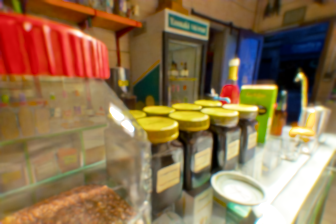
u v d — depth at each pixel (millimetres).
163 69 1550
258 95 589
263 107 586
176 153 292
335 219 1689
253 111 441
